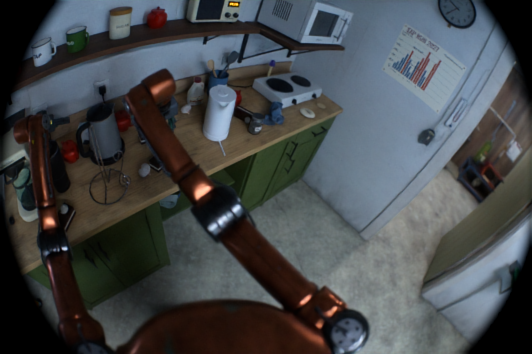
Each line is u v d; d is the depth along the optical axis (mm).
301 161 1979
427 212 2693
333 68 1729
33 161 409
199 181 519
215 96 993
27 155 454
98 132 752
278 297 425
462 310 1487
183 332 285
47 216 417
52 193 454
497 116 3003
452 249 1873
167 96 561
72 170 776
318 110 1623
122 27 666
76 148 782
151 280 1378
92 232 672
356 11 1386
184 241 1659
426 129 1403
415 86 1344
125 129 996
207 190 526
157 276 1413
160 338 266
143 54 979
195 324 301
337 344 347
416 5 1072
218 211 495
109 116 760
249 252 458
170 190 894
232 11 997
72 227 635
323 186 2270
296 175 2161
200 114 1241
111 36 673
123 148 917
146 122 501
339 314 390
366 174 1894
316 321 386
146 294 1298
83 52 582
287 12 1137
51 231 419
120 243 893
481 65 937
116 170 855
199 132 1148
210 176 1476
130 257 1028
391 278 1897
